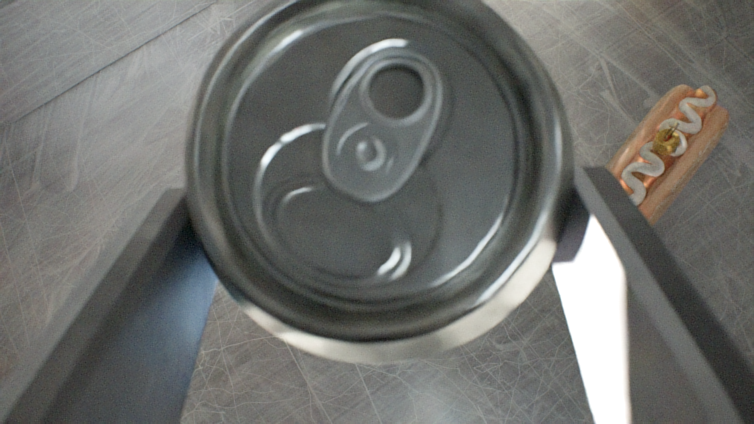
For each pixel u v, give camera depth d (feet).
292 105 0.289
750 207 1.214
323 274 0.280
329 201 0.283
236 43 0.279
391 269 0.276
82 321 0.230
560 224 0.288
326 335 0.260
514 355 1.166
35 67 1.635
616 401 0.247
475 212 0.273
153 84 1.696
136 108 1.665
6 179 1.633
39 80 1.673
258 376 1.241
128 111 1.665
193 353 0.308
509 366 1.158
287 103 0.289
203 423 1.216
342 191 0.275
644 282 0.225
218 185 0.290
